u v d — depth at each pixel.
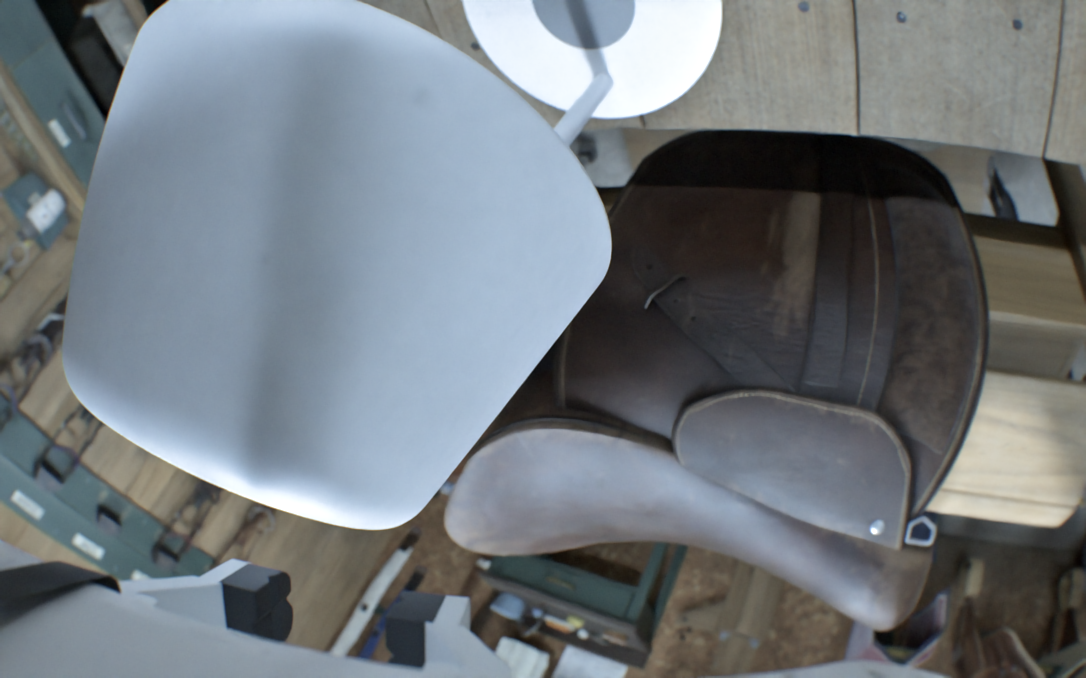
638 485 0.474
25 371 1.251
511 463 0.492
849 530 0.375
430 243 0.119
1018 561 1.688
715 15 0.293
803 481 0.390
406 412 0.130
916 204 0.391
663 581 2.351
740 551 0.457
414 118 0.111
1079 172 0.378
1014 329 0.374
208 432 0.107
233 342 0.106
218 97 0.101
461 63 0.112
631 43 0.335
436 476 0.155
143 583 0.083
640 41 0.331
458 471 2.405
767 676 0.060
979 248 0.426
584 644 2.239
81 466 1.457
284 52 0.101
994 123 0.254
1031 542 1.679
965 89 0.251
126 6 1.063
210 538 1.969
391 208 0.113
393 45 0.106
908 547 0.348
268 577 0.104
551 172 0.132
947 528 1.909
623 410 0.457
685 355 0.433
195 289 0.103
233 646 0.058
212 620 0.091
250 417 0.109
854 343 0.371
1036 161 0.794
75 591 0.058
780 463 0.397
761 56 0.314
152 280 0.102
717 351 0.413
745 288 0.427
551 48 0.364
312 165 0.105
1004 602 1.609
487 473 0.498
